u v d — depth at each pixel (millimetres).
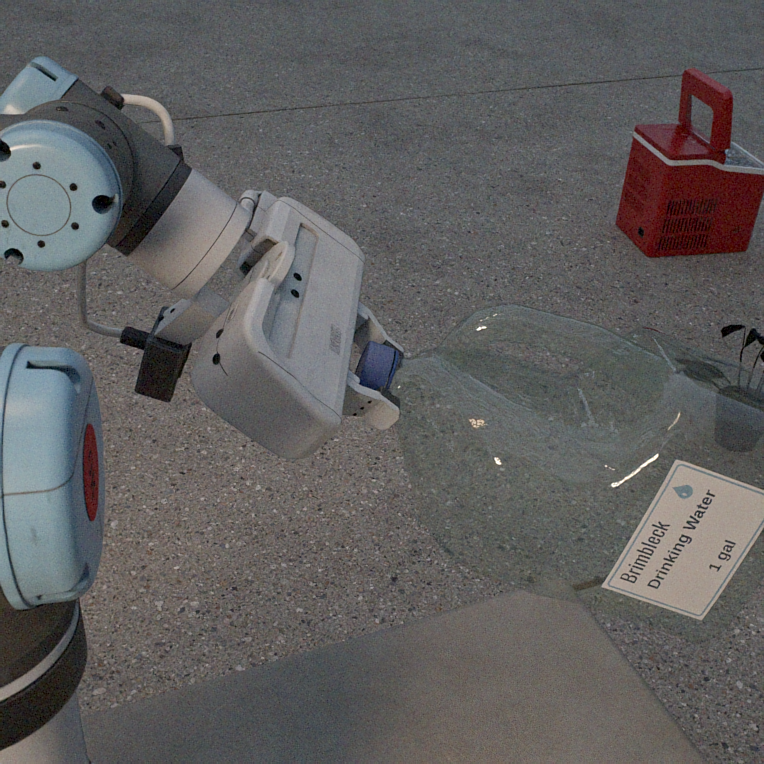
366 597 1580
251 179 2944
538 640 816
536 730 742
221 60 3911
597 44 4396
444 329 2282
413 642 808
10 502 248
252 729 731
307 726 735
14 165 405
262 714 742
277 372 494
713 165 2518
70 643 307
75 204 414
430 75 3885
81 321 603
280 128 3312
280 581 1600
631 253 2661
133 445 1871
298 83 3718
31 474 249
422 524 1729
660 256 2645
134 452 1854
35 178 408
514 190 2976
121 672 1433
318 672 778
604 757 725
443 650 802
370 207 2821
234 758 710
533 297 2430
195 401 1998
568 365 2181
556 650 808
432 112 3523
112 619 1515
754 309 2437
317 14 4576
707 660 1506
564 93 3784
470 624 827
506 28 4541
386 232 2691
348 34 4318
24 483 249
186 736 723
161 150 529
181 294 553
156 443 1880
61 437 254
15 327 2196
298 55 4019
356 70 3890
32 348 277
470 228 2739
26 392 257
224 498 1760
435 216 2793
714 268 2612
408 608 1565
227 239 535
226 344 502
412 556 1662
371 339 630
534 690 773
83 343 2156
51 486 250
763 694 1457
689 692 1454
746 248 2698
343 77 3807
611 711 760
